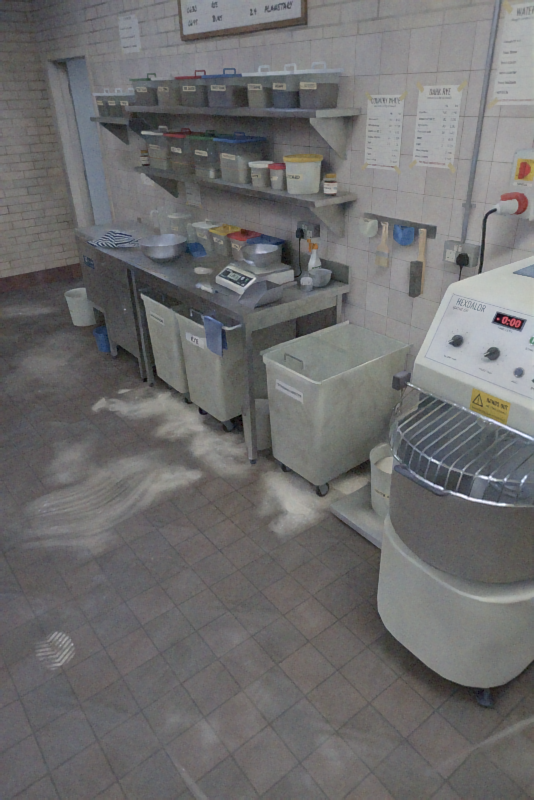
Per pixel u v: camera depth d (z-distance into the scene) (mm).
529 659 1864
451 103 2248
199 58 3429
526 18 1944
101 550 2551
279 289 2732
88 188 5825
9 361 4372
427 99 2324
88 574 2428
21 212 5704
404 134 2463
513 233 2216
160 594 2320
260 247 3033
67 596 2327
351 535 2590
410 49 2317
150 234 4128
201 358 3176
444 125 2301
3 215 5616
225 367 3115
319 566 2429
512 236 2223
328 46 2638
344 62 2595
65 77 5352
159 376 3790
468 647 1743
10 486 2986
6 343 4687
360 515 2595
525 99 2026
